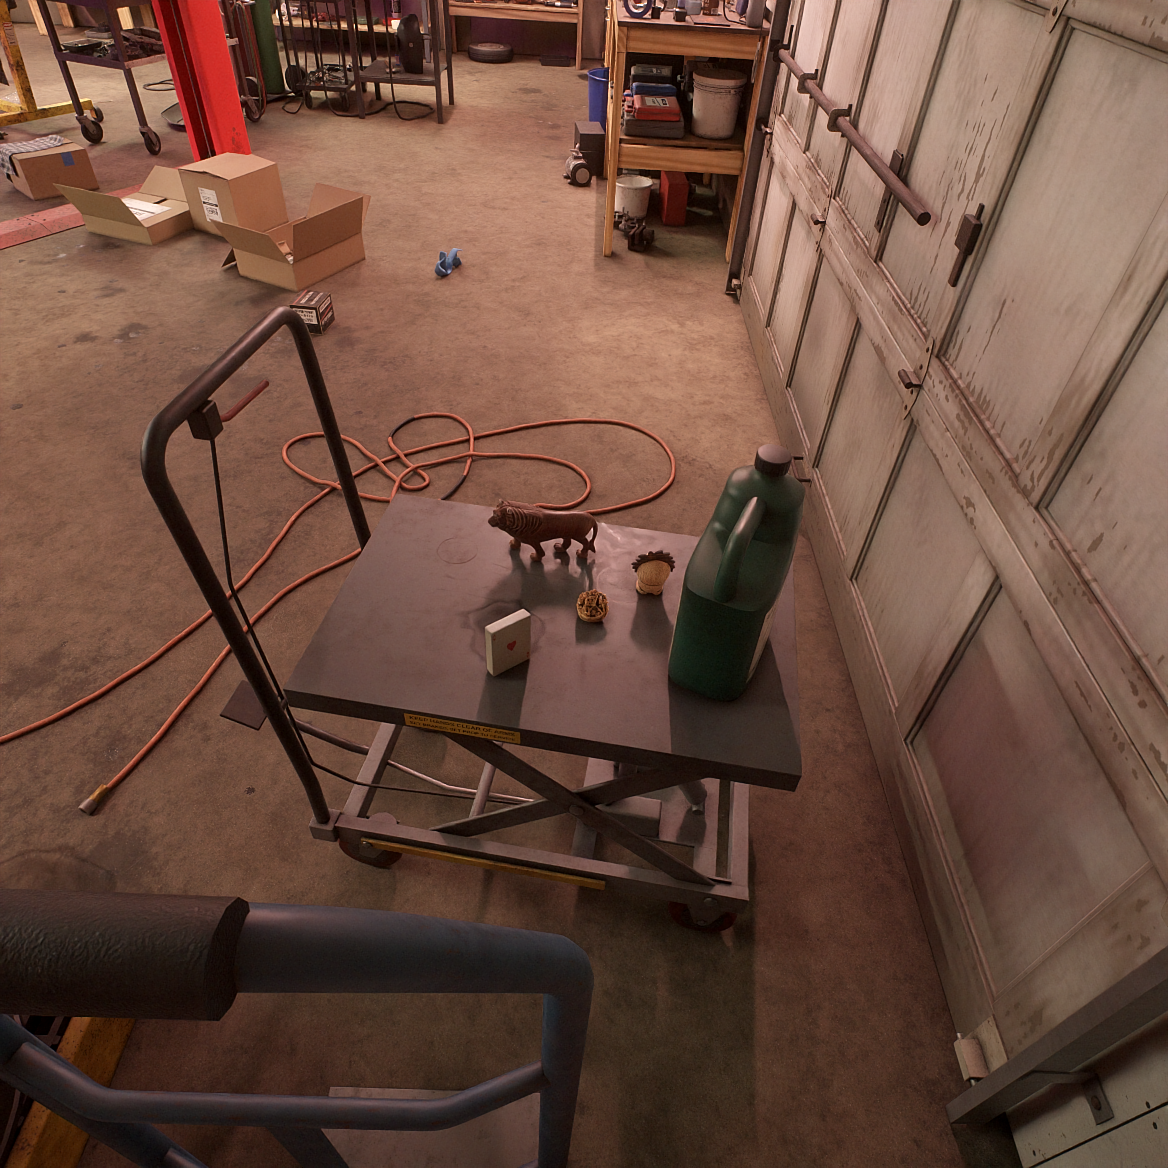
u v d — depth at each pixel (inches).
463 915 56.84
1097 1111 40.81
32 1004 8.05
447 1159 46.14
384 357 116.48
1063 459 44.20
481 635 45.13
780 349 109.18
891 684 66.69
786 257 108.28
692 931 56.85
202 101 168.57
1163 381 37.39
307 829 61.08
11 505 87.49
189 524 36.37
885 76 74.77
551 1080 18.48
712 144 139.12
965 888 53.25
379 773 57.67
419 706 41.23
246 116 207.73
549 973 13.13
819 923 57.76
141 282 130.84
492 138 204.57
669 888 51.73
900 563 66.19
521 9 260.24
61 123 194.48
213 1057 49.51
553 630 45.71
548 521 48.09
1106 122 42.41
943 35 61.97
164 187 152.10
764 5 123.44
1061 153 46.32
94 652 72.83
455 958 10.83
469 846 52.80
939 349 60.02
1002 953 48.51
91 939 8.12
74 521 86.07
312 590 80.20
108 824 60.53
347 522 88.35
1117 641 38.98
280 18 211.50
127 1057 49.26
